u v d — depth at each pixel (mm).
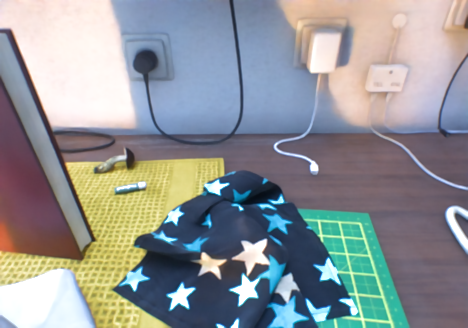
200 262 309
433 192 432
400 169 480
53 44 520
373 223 384
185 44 517
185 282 306
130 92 569
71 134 623
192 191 439
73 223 329
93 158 521
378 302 294
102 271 328
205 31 505
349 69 538
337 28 486
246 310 280
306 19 488
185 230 373
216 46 519
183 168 487
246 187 386
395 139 558
